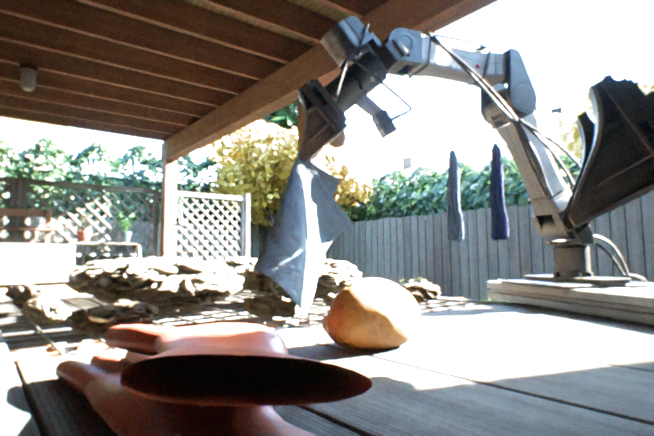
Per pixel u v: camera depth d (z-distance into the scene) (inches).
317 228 31.63
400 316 18.29
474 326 24.97
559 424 10.34
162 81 158.00
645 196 184.76
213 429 8.42
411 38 30.40
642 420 10.60
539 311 31.50
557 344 19.70
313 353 18.26
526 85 33.13
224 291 33.03
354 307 17.83
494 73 33.05
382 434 9.84
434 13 90.84
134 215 205.65
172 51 128.07
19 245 79.29
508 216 231.91
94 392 11.02
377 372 15.15
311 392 8.44
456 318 28.28
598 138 15.10
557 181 34.36
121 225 203.39
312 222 31.13
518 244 226.90
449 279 258.69
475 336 21.84
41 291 34.14
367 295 18.18
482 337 21.55
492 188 99.95
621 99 14.70
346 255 331.29
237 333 11.75
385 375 14.76
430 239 270.91
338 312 17.97
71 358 17.70
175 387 8.01
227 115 165.34
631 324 25.29
